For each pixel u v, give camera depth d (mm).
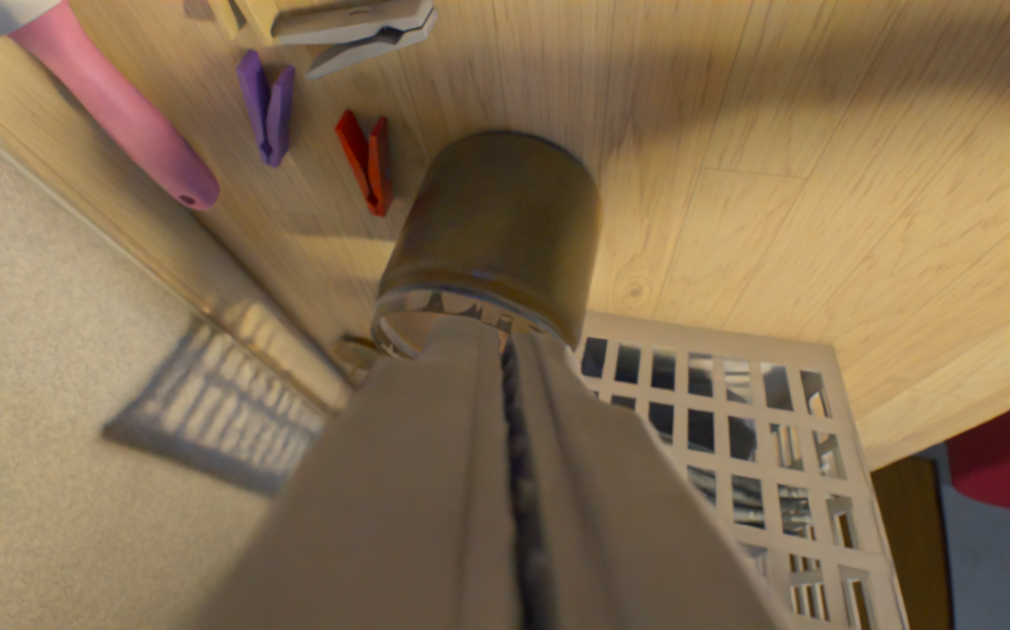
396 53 204
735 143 200
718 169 213
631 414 58
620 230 263
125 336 347
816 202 214
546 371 67
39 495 306
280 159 268
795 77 171
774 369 338
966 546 2201
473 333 78
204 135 284
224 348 443
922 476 2365
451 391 52
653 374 393
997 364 276
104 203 302
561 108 207
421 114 230
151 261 340
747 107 185
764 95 179
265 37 197
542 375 67
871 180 197
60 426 312
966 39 146
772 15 156
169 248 352
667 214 244
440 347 69
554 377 65
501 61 196
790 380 293
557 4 171
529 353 76
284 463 561
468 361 63
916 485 2349
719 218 237
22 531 298
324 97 236
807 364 297
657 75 184
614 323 333
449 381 54
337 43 191
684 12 162
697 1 158
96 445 338
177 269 362
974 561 2167
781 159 200
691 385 361
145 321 361
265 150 261
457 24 187
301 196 312
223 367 446
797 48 162
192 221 368
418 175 267
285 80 219
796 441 445
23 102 251
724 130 196
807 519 282
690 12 162
